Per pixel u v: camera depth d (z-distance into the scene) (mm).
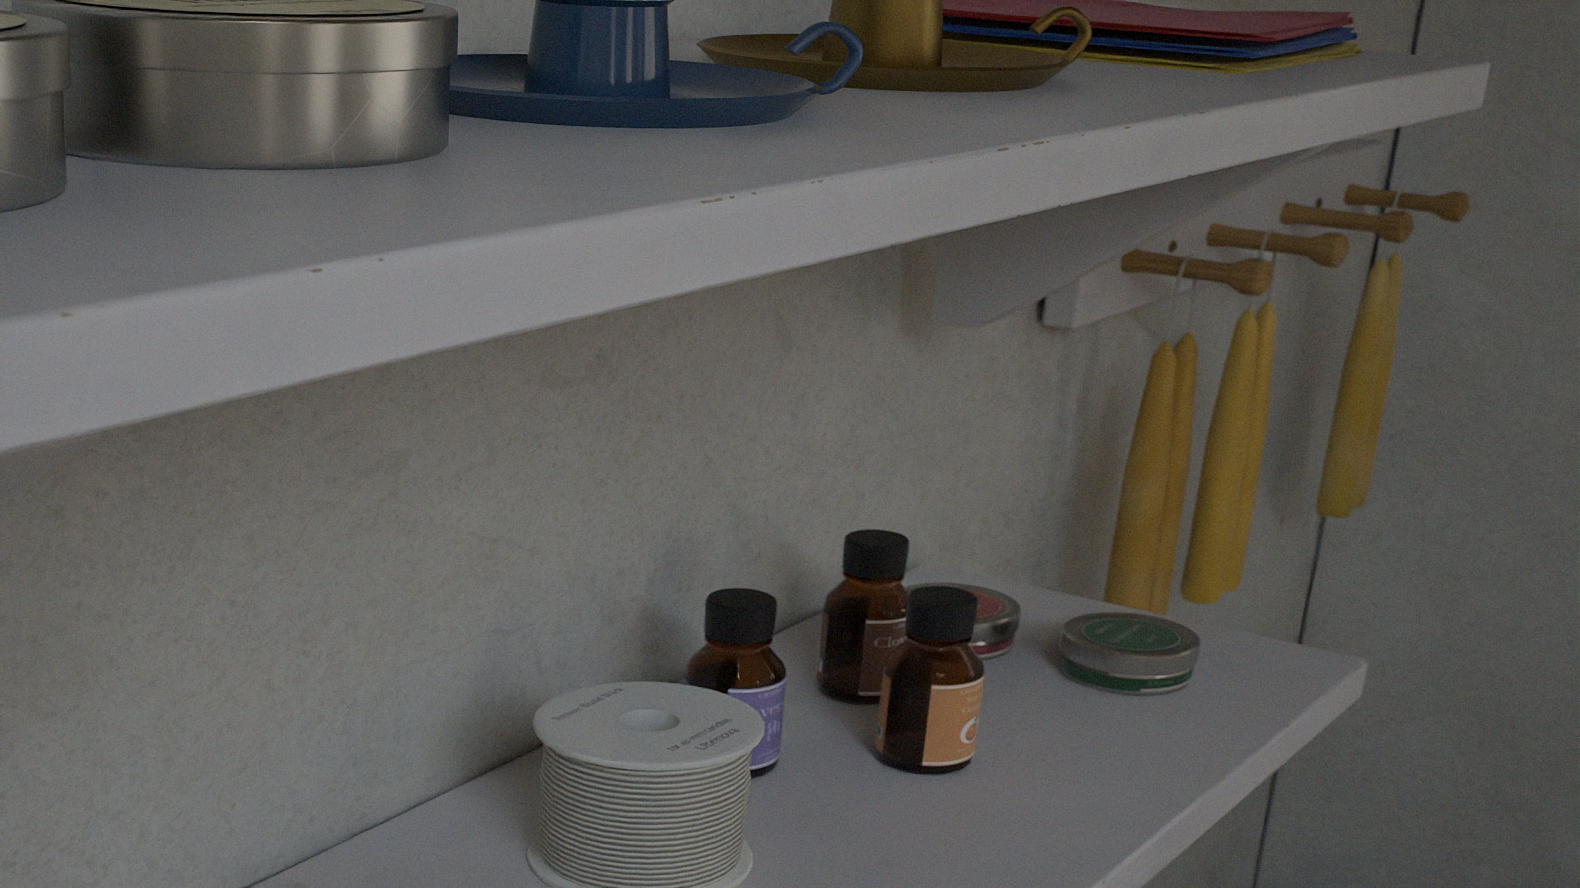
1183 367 1064
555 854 667
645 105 479
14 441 276
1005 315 883
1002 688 846
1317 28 758
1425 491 1492
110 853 609
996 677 857
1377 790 1574
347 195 377
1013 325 1017
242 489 615
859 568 807
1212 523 1163
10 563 552
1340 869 1607
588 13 505
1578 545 1449
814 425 883
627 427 769
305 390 626
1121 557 1076
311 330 316
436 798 724
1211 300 1230
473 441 697
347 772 689
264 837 663
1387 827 1578
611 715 671
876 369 915
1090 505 1160
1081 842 715
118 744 601
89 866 604
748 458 846
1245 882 1631
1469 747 1528
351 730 685
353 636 673
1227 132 600
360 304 323
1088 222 842
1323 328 1421
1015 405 1044
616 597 793
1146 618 880
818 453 893
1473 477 1472
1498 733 1515
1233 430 1144
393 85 408
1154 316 1163
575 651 780
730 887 669
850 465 919
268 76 393
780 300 833
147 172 391
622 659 808
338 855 680
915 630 748
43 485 554
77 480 563
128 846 615
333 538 653
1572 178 1384
